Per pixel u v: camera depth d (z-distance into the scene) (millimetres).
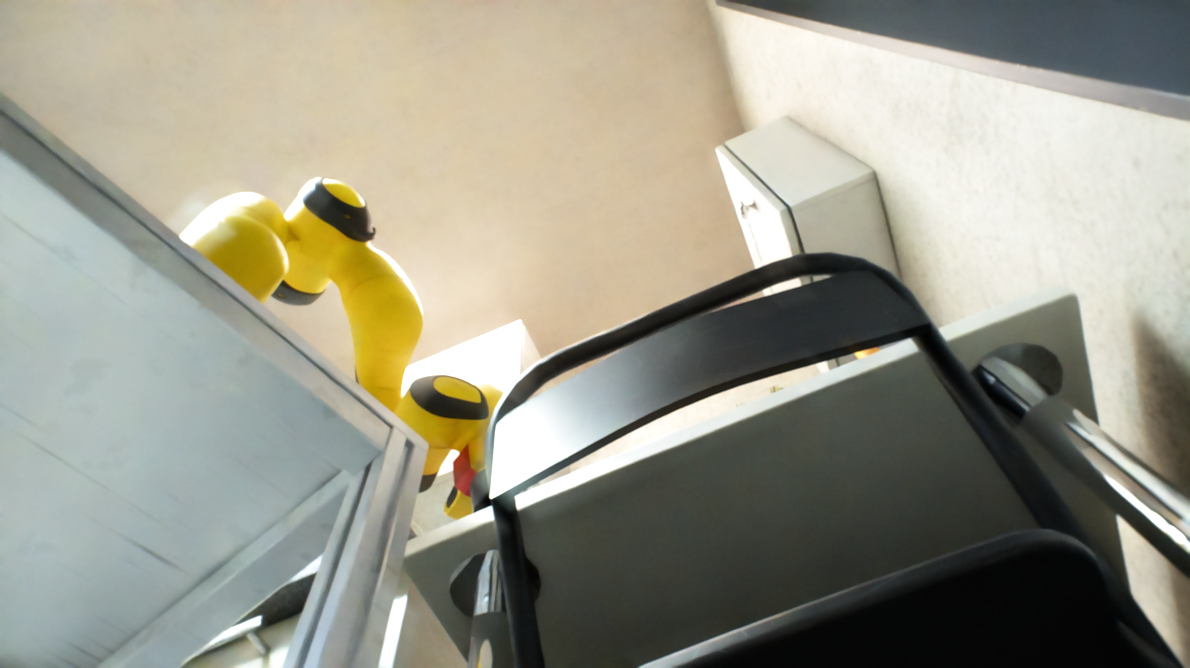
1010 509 801
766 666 471
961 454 766
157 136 1974
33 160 538
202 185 2032
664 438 748
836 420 736
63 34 1869
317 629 487
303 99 1966
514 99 2010
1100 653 483
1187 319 633
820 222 1211
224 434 664
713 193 2169
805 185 1240
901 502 785
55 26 1861
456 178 2081
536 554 768
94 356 625
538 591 783
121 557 705
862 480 769
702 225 2205
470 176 2082
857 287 669
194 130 1975
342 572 524
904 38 926
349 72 1949
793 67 1408
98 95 1926
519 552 640
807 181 1251
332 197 1212
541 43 1961
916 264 1176
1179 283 625
